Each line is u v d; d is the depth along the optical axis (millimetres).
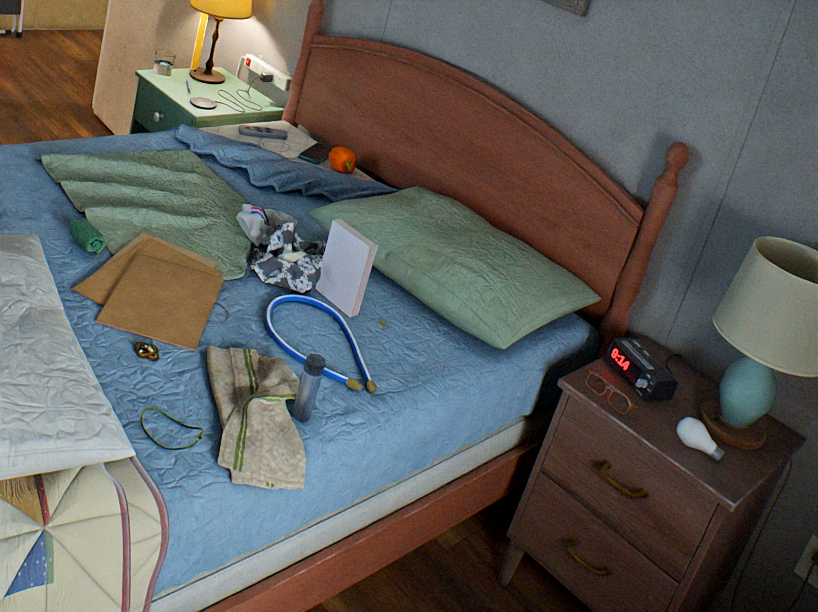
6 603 1103
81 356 1404
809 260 1845
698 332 2105
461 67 2680
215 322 1874
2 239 1669
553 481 1951
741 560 2008
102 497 1246
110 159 2439
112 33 4174
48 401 1272
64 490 1226
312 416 1644
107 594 1202
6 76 4556
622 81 2270
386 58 2833
